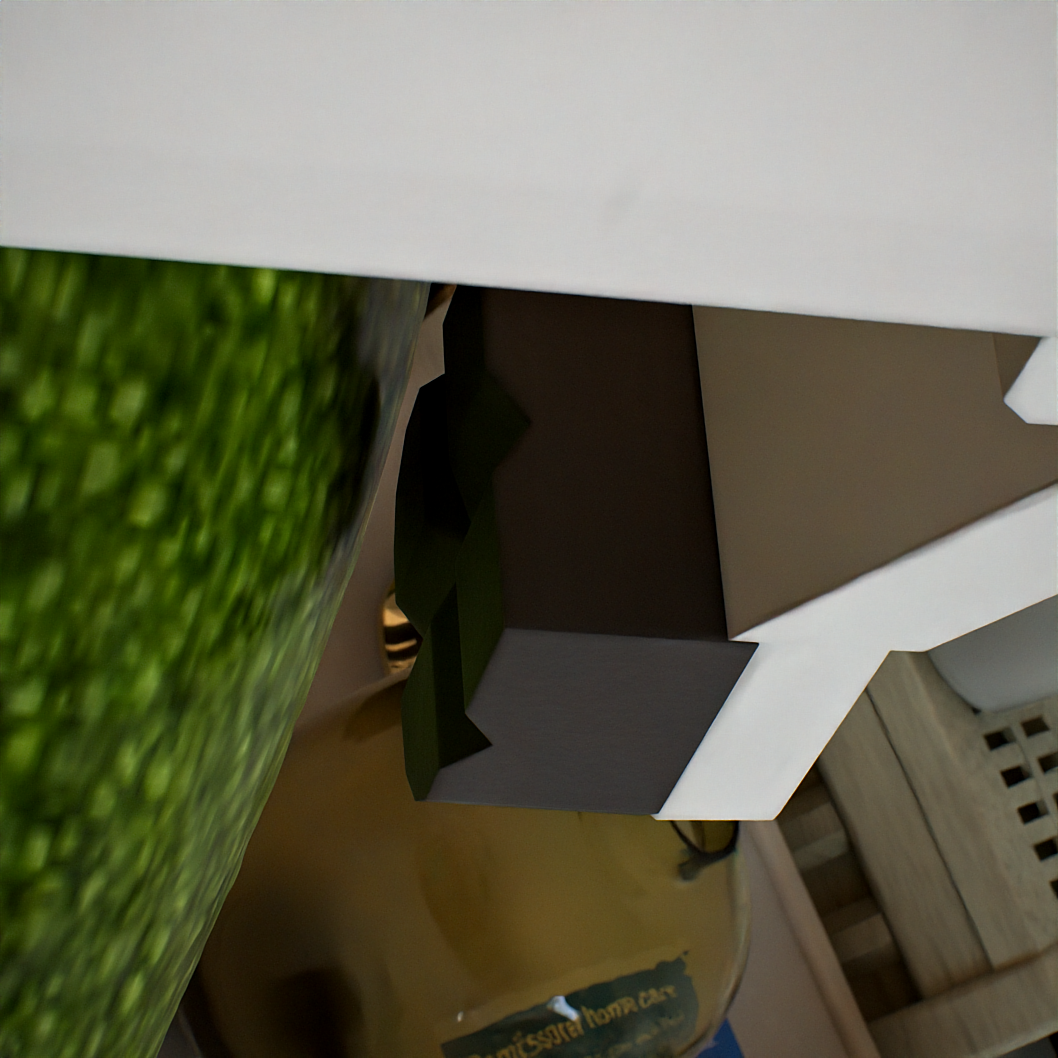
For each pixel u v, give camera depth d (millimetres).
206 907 126
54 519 107
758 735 115
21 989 113
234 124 68
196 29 65
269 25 65
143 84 67
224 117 68
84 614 109
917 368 106
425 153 69
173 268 108
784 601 107
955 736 806
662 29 66
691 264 75
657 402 114
